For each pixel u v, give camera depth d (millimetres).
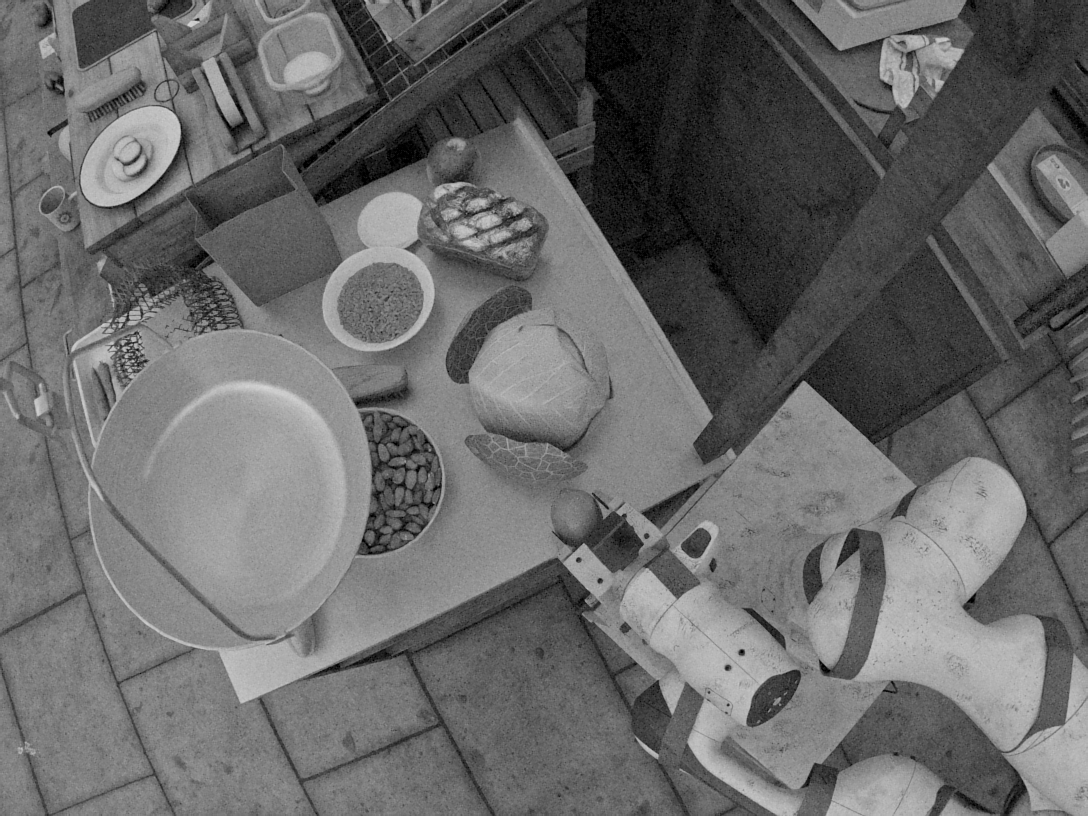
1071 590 1614
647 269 1891
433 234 882
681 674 630
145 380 648
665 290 1873
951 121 251
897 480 944
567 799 1514
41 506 1717
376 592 836
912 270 1051
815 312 442
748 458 957
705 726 655
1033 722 466
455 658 1614
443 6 825
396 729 1564
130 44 949
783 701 601
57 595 1644
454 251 907
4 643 1598
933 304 1038
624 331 928
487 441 740
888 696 1562
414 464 823
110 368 1427
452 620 1494
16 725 1532
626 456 881
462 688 1593
